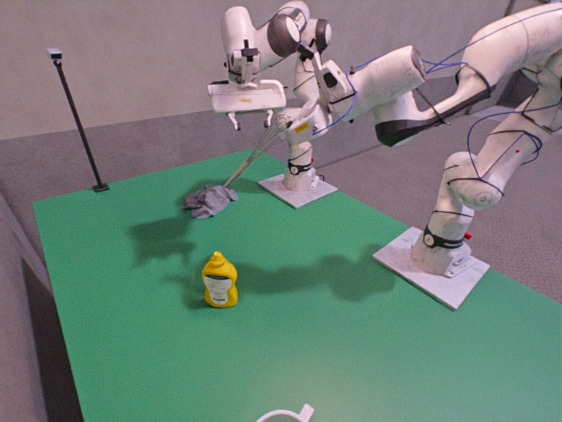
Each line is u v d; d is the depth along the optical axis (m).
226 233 1.126
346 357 0.722
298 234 1.143
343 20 2.768
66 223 1.130
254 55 0.632
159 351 0.712
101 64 1.666
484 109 7.066
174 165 2.263
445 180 0.888
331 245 1.095
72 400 1.144
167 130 2.100
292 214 1.263
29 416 0.702
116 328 0.759
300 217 1.246
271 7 2.211
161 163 2.183
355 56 3.119
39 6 1.401
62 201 1.262
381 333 0.785
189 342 0.736
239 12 0.730
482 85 0.588
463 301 0.894
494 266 2.200
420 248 0.991
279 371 0.685
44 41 1.466
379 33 3.216
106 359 0.689
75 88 1.635
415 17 3.539
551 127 0.678
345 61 3.048
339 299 0.877
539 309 0.882
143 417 0.592
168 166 2.233
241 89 0.746
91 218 1.166
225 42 0.742
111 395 0.624
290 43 0.752
